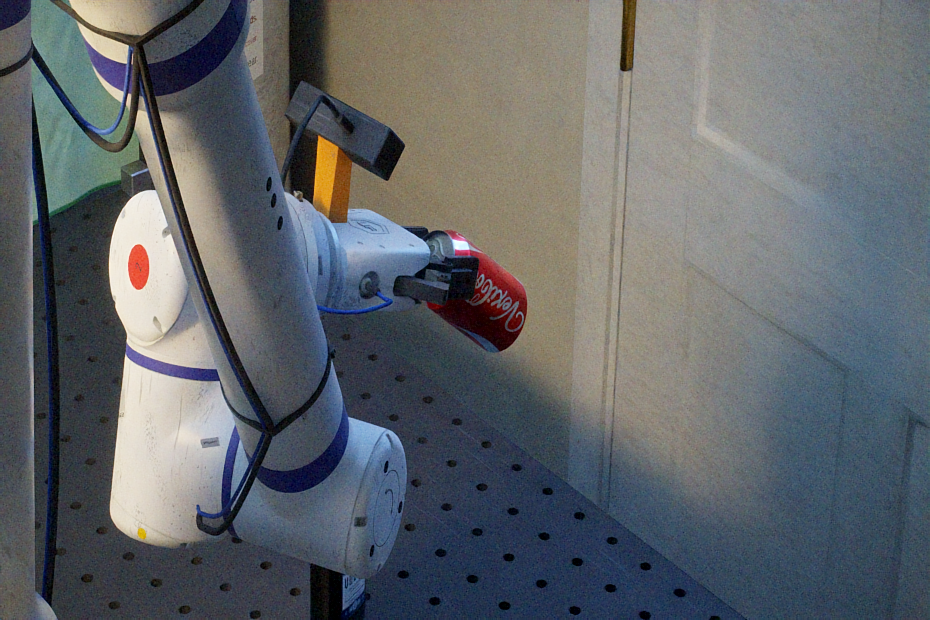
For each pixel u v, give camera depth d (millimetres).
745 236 2974
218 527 1895
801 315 2926
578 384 3290
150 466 1938
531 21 3214
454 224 3467
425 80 3441
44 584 1778
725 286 3027
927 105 2682
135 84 1512
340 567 1903
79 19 1508
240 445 1911
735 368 3052
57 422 1738
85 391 2659
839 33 2769
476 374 3510
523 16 3226
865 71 2757
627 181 3131
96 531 2459
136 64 1500
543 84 3225
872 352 2843
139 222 1918
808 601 3048
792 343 2965
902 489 2862
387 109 3535
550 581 2414
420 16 3415
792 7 2820
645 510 3263
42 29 2867
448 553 2445
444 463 2571
